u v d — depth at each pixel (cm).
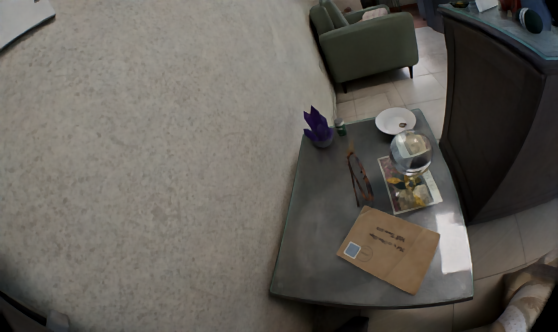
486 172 35.7
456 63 42.4
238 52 40.9
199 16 30.4
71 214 11.2
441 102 98.0
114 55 16.6
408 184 30.4
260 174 41.3
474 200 43.1
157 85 22.4
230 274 28.1
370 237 28.8
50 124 10.2
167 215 21.3
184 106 26.3
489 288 27.9
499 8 18.6
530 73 10.9
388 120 43.6
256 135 42.3
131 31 18.4
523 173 21.8
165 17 23.4
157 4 21.8
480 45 25.2
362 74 139.1
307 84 88.3
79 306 8.5
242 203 34.5
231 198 32.2
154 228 19.3
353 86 164.8
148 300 15.5
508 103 21.2
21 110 7.2
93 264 11.8
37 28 6.9
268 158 45.3
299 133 66.3
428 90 111.4
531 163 18.6
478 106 36.0
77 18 11.2
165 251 19.7
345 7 191.1
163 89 23.2
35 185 8.4
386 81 144.8
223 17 37.3
